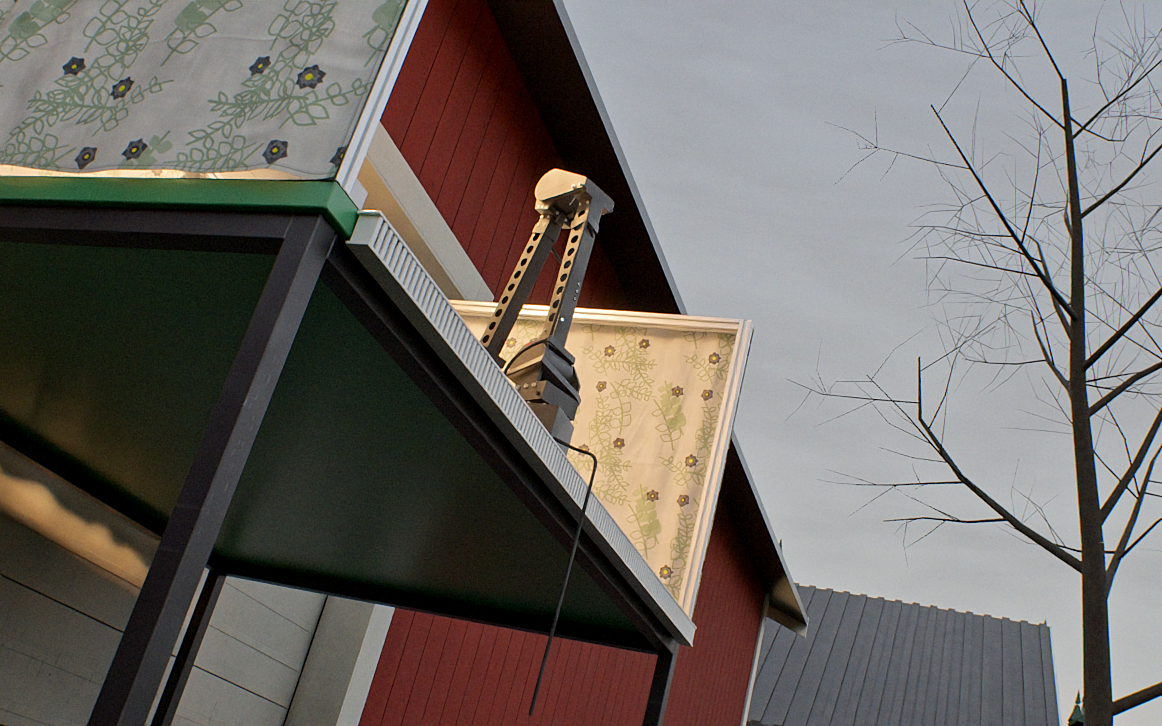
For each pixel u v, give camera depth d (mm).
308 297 1227
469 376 1507
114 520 2831
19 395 2155
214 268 1432
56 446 2430
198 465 1125
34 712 2634
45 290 1640
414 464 1930
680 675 7379
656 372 3005
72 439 2344
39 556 2614
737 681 9004
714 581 7993
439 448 1826
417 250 3846
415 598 2831
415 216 3711
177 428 2086
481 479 1913
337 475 2098
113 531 2831
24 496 2560
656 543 2781
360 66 1311
